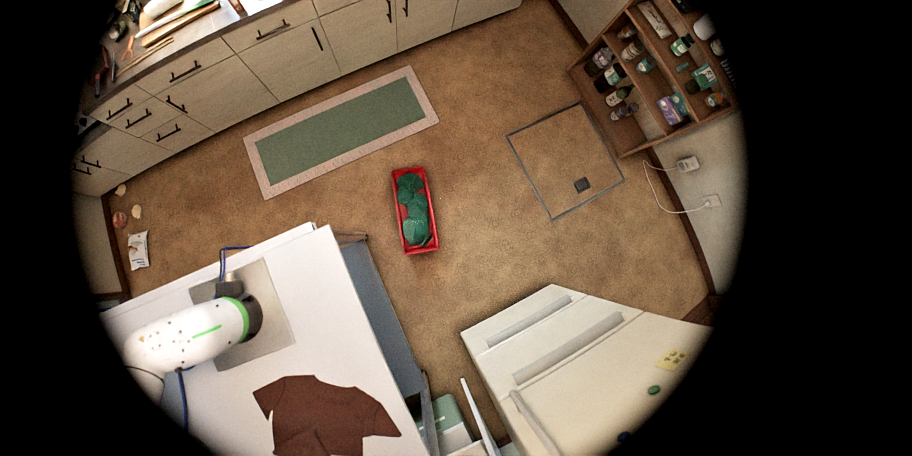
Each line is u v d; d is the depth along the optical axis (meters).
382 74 1.957
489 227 1.764
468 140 1.870
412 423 0.782
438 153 1.852
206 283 0.843
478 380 1.592
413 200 1.758
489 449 0.969
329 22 1.393
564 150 1.862
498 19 2.051
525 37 2.024
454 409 1.392
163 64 1.121
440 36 2.017
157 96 1.271
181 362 0.585
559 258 1.729
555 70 1.975
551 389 0.802
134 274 1.681
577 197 1.803
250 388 0.794
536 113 1.910
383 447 0.766
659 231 1.761
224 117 1.681
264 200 1.786
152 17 1.086
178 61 1.164
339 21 1.417
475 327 1.556
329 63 1.686
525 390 0.858
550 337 1.094
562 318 1.191
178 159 1.834
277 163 1.824
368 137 1.861
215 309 0.668
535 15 2.064
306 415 0.779
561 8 2.017
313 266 0.868
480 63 1.978
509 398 0.857
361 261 1.497
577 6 1.882
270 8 1.150
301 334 0.829
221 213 1.768
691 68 1.277
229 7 1.143
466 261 1.724
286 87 1.708
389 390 0.801
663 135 1.563
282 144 1.849
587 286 1.696
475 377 1.595
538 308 1.407
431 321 1.657
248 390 0.793
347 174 1.822
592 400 0.673
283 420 0.770
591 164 1.846
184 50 1.119
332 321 0.838
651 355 0.702
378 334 1.428
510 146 1.863
